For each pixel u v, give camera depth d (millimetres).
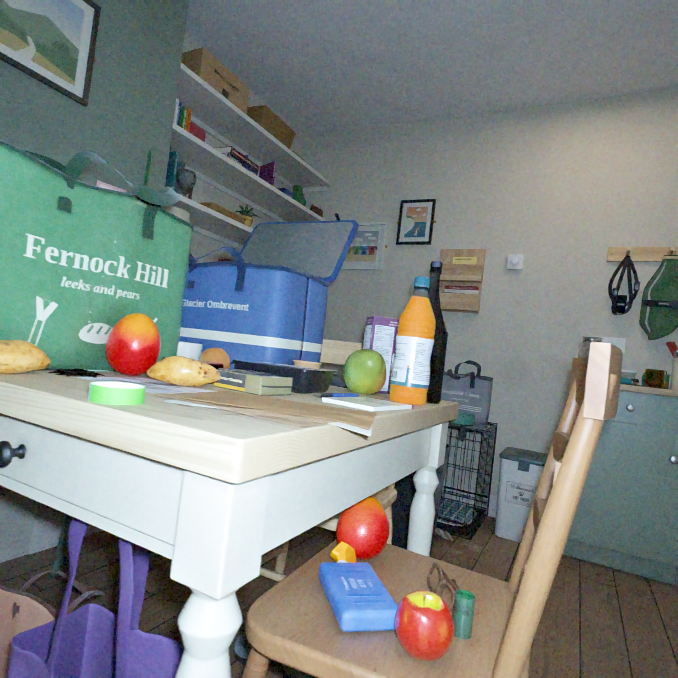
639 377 2440
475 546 2214
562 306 2636
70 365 815
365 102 2971
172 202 854
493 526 2533
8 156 710
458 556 2075
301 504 593
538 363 2669
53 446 593
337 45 2453
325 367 3307
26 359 684
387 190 3198
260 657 658
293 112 3204
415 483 1124
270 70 2747
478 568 1974
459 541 2255
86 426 508
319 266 1382
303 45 2485
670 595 1932
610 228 2558
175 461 444
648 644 1540
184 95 2355
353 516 877
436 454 1097
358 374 1030
